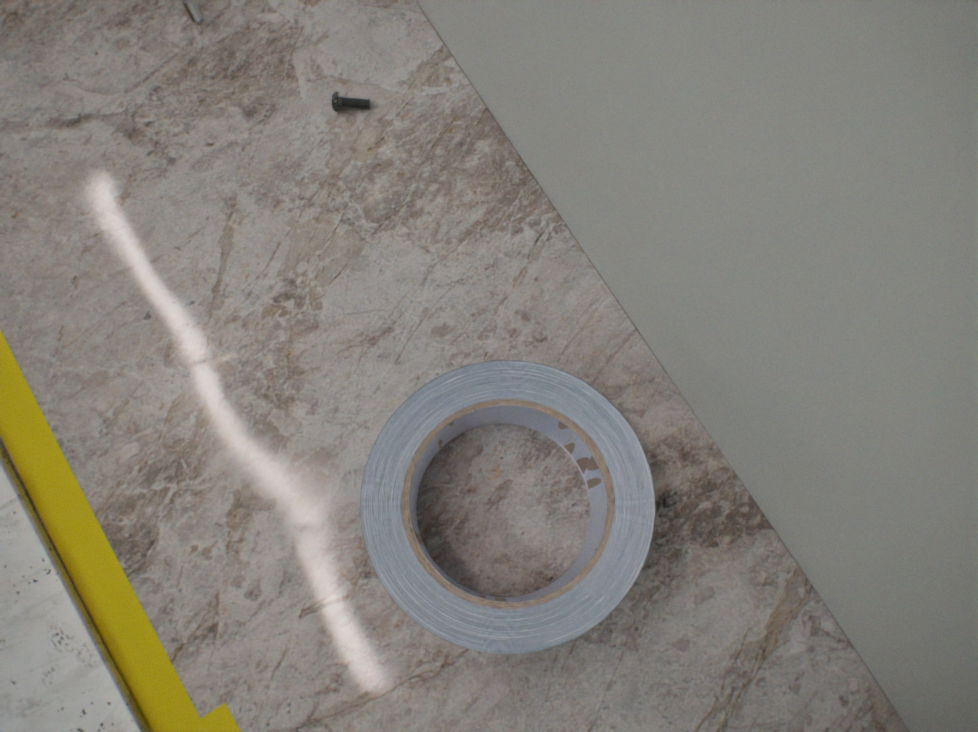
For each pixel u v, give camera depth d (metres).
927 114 0.175
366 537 0.343
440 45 0.442
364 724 0.376
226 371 0.406
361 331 0.411
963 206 0.180
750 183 0.251
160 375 0.405
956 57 0.160
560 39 0.314
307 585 0.387
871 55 0.180
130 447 0.398
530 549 0.392
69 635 0.372
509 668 0.382
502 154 0.431
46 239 0.417
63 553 0.388
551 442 0.402
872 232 0.213
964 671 0.297
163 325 0.410
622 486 0.349
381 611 0.386
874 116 0.190
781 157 0.230
